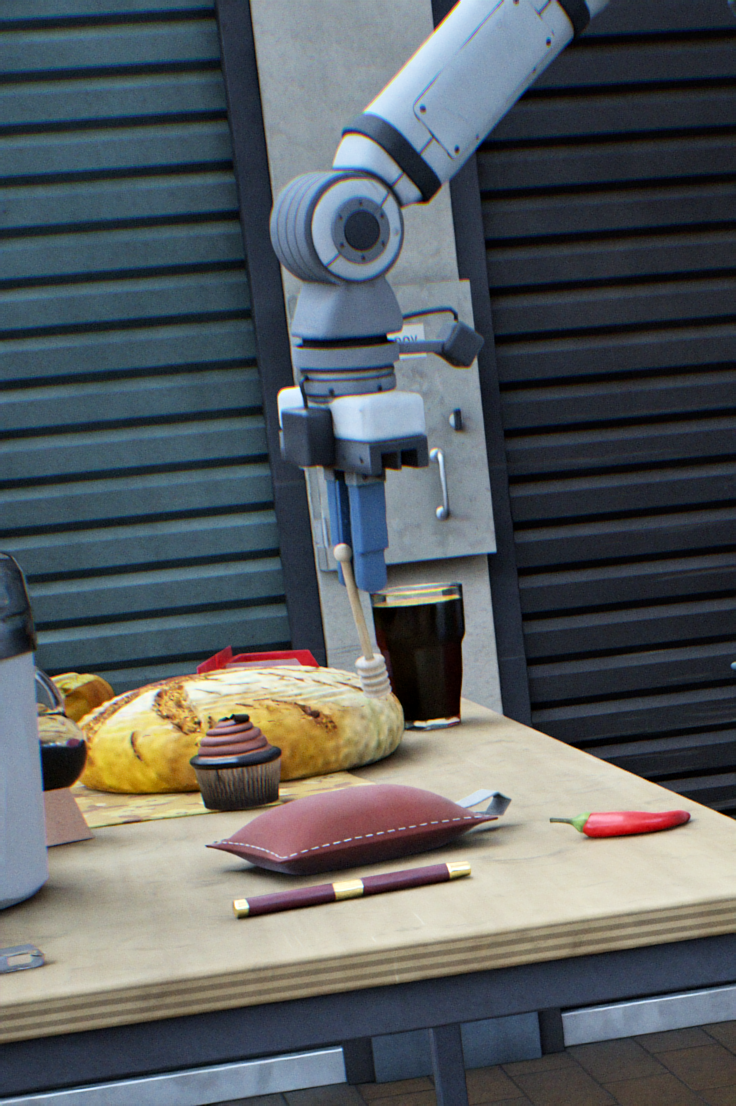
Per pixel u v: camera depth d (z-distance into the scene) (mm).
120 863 1436
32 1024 1093
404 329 3460
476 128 1446
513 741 1822
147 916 1257
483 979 1166
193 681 1777
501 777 1637
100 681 2149
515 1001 1173
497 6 1432
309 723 1702
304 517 3590
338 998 1149
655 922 1160
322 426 1460
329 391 1454
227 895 1295
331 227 1407
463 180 3542
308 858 1309
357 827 1333
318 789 1657
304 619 3624
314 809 1336
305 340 1459
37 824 1328
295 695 1723
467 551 3556
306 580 3612
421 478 3515
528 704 3744
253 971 1114
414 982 1157
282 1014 1144
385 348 1454
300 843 1313
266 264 3495
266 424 3559
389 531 3520
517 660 3724
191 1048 1136
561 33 1457
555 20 1450
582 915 1153
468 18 1432
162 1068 1135
